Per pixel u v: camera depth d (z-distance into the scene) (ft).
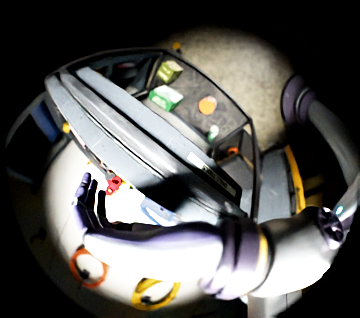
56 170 1.059
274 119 2.018
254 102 2.043
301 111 1.146
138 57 1.502
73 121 0.342
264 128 2.364
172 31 1.354
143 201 1.167
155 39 1.616
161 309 0.706
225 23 0.843
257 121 2.350
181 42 1.583
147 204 1.179
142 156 0.488
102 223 0.309
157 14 0.899
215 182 0.668
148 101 2.871
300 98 1.037
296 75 0.842
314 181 2.069
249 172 1.991
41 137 0.870
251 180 2.124
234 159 1.969
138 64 2.079
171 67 1.602
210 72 2.008
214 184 0.658
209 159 0.720
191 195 0.561
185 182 0.483
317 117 0.731
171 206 0.472
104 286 0.611
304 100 0.949
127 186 0.833
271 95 1.660
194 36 1.368
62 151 1.233
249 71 1.555
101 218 0.332
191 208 0.517
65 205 0.994
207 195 0.498
